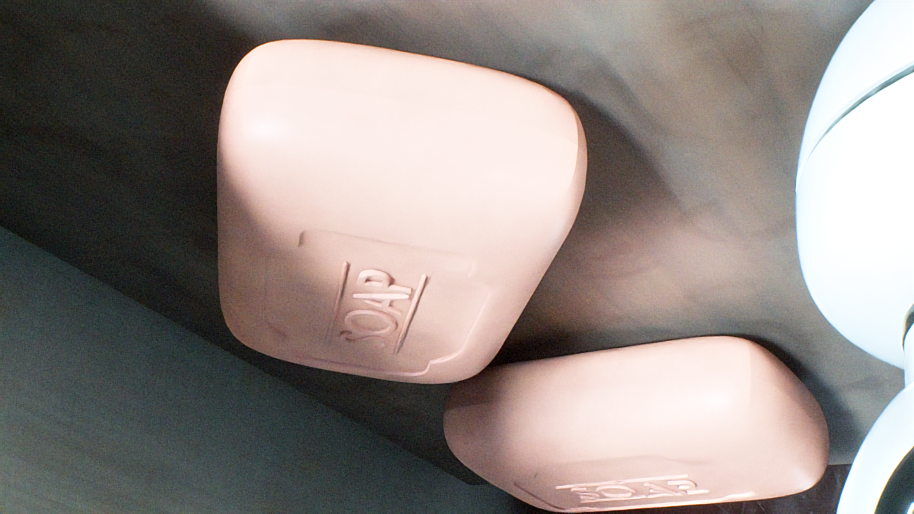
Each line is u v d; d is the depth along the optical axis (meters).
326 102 0.190
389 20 0.197
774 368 0.282
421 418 0.390
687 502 0.329
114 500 0.334
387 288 0.218
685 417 0.282
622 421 0.292
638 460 0.300
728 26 0.185
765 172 0.223
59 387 0.322
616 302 0.286
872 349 0.190
